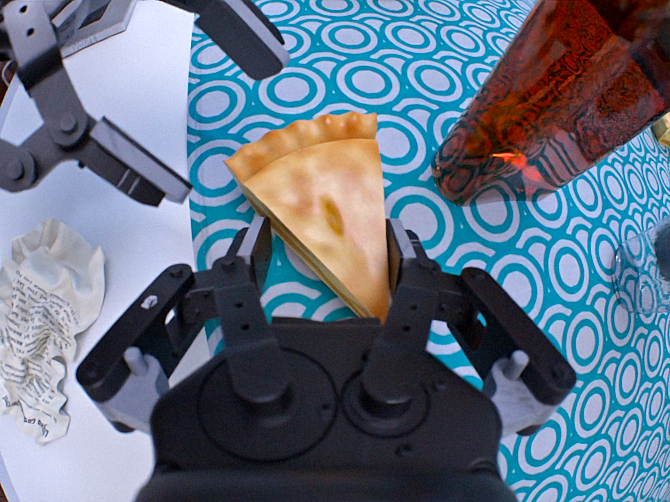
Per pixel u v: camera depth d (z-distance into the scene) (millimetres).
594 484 143
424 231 178
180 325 108
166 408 59
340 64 205
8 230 149
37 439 111
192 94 187
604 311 179
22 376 116
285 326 86
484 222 184
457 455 53
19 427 115
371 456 54
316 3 224
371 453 55
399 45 217
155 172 81
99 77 188
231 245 130
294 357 76
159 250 161
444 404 64
